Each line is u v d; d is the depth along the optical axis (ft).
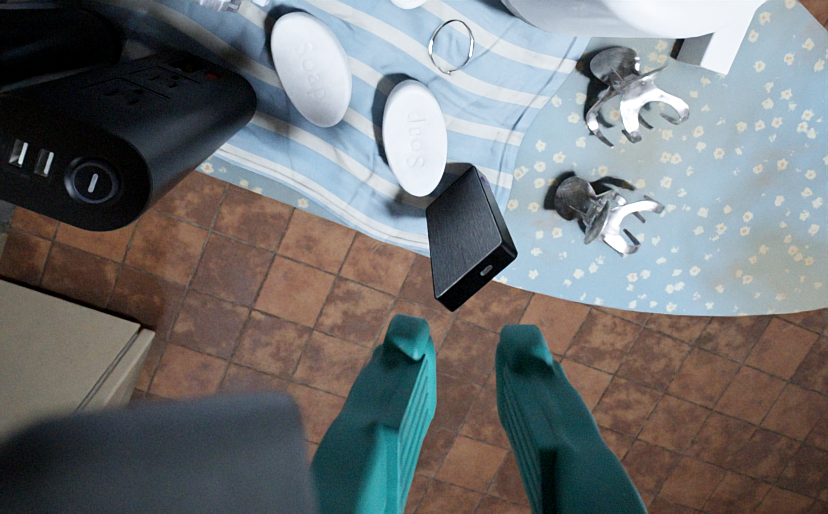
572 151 1.044
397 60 0.974
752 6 0.484
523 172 1.047
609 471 0.278
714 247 1.118
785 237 1.125
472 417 4.694
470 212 0.872
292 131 0.991
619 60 0.963
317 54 0.875
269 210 4.100
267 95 0.973
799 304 1.168
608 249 1.102
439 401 4.629
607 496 0.261
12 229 3.996
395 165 0.924
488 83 0.996
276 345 4.386
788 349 4.760
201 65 0.903
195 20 0.932
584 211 1.014
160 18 0.927
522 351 0.379
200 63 0.904
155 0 0.920
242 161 0.997
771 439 4.994
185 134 0.648
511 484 4.904
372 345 4.460
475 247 0.771
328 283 4.283
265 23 0.942
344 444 0.302
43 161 0.546
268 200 4.080
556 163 1.048
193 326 4.290
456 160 1.027
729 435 4.947
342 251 4.224
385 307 4.371
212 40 0.942
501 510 4.969
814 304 1.170
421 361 0.389
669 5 0.472
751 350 4.745
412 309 4.394
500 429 4.745
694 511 5.142
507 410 0.372
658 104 1.033
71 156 0.536
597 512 0.253
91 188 0.543
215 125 0.744
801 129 1.068
